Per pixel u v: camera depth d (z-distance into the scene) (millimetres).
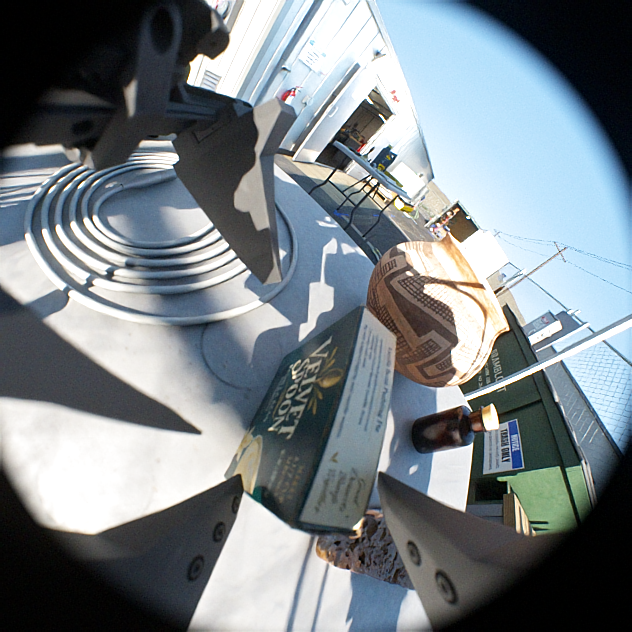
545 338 1555
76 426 64
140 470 75
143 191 170
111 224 132
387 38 1372
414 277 176
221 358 146
